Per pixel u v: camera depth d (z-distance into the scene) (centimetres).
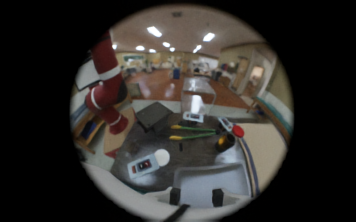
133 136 27.6
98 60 10.2
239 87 297.5
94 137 86.1
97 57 9.2
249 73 228.5
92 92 17.3
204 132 32.5
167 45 516.9
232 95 301.4
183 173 18.0
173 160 22.2
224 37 208.5
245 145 25.2
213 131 31.5
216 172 18.1
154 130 25.7
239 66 268.1
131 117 56.2
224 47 363.6
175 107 187.9
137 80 415.2
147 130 22.4
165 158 22.0
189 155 23.9
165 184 15.6
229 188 13.2
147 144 25.8
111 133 39.4
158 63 1024.5
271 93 123.6
